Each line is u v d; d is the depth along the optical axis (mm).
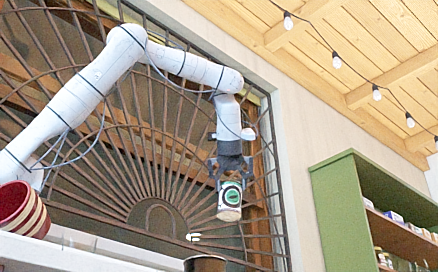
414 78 2880
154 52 1273
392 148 3513
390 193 2704
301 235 2186
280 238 2242
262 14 2552
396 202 2806
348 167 2314
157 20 2201
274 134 2518
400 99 3214
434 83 3081
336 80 3028
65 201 5908
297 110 2702
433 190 3719
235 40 2533
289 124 2562
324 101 3013
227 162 1404
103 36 1897
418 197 2758
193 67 1280
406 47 2795
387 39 2735
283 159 2419
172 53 1276
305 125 2693
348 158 2334
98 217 1511
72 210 1454
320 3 2408
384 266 2086
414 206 2861
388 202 2803
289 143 2473
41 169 1156
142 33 1181
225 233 6923
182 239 7071
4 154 1107
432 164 3804
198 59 1293
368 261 2056
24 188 775
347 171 2310
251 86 2566
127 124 1767
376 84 2988
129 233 6822
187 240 7110
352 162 2308
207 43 2341
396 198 2761
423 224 3099
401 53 2837
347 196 2257
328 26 2638
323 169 2423
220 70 1314
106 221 1526
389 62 2900
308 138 2651
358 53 2826
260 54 2638
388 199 2769
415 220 3040
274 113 2599
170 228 6712
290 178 2336
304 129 2663
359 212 2177
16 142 1115
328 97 2979
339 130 3001
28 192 736
